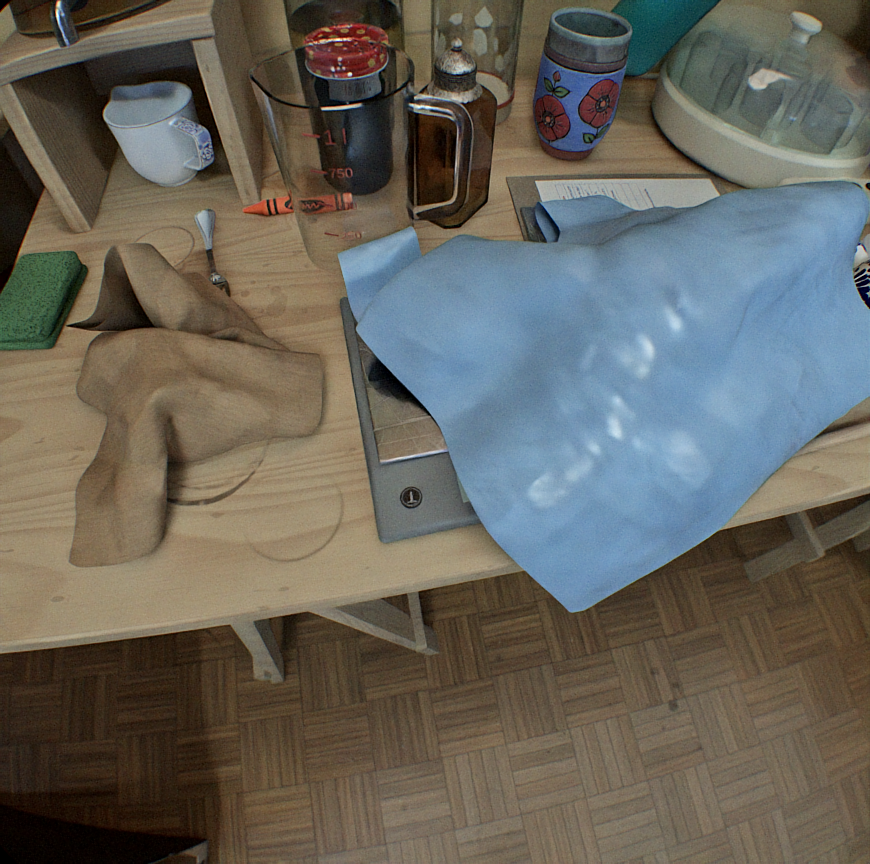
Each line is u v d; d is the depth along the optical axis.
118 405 0.311
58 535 0.320
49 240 0.459
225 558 0.318
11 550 0.313
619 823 0.855
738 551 1.111
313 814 0.852
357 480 0.347
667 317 0.263
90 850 0.630
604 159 0.537
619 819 0.858
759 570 1.054
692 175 0.525
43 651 0.959
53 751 0.869
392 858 0.822
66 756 0.867
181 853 0.707
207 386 0.304
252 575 0.314
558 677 0.980
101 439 0.356
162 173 0.469
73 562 0.311
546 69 0.458
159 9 0.341
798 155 0.466
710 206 0.290
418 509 0.320
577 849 0.834
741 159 0.488
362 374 0.369
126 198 0.490
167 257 0.447
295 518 0.333
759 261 0.266
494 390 0.326
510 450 0.299
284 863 0.810
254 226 0.469
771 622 1.035
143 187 0.498
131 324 0.341
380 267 0.389
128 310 0.331
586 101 0.460
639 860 0.824
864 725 0.928
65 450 0.351
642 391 0.272
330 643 0.999
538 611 1.041
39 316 0.379
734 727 0.935
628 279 0.269
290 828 0.838
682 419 0.287
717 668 0.990
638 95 0.612
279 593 0.309
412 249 0.396
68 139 0.428
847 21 0.608
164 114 0.487
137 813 0.831
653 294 0.264
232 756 0.891
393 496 0.324
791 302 0.295
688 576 1.082
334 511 0.336
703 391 0.286
